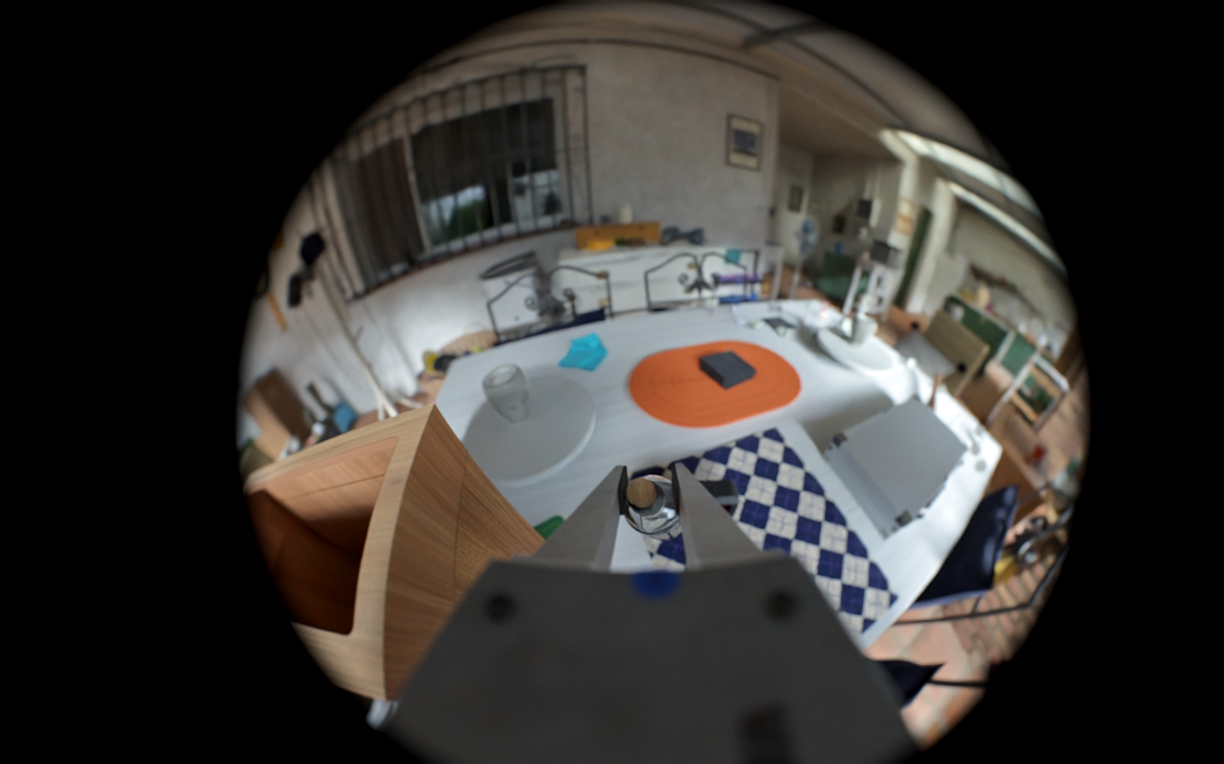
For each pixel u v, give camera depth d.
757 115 1.268
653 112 1.150
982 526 0.297
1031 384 1.886
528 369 0.697
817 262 3.928
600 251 1.336
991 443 0.470
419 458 0.088
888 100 0.807
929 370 0.879
